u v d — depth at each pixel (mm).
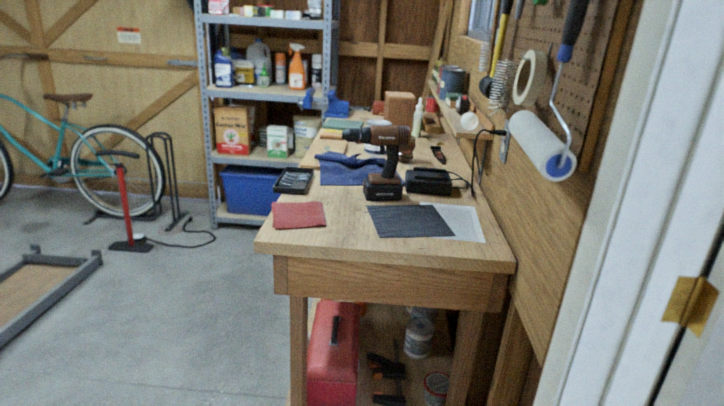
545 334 889
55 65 3175
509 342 1176
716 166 616
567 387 782
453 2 2591
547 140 754
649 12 585
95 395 1739
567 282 808
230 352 2004
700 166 606
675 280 688
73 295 2311
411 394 1586
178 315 2217
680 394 714
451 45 2544
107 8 3004
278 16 2592
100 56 3106
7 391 1726
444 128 2330
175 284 2458
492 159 1421
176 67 3105
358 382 1624
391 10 2991
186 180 3461
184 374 1868
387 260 1109
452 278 1152
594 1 728
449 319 2253
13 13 3051
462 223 1271
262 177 2946
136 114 3280
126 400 1727
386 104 2238
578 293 737
